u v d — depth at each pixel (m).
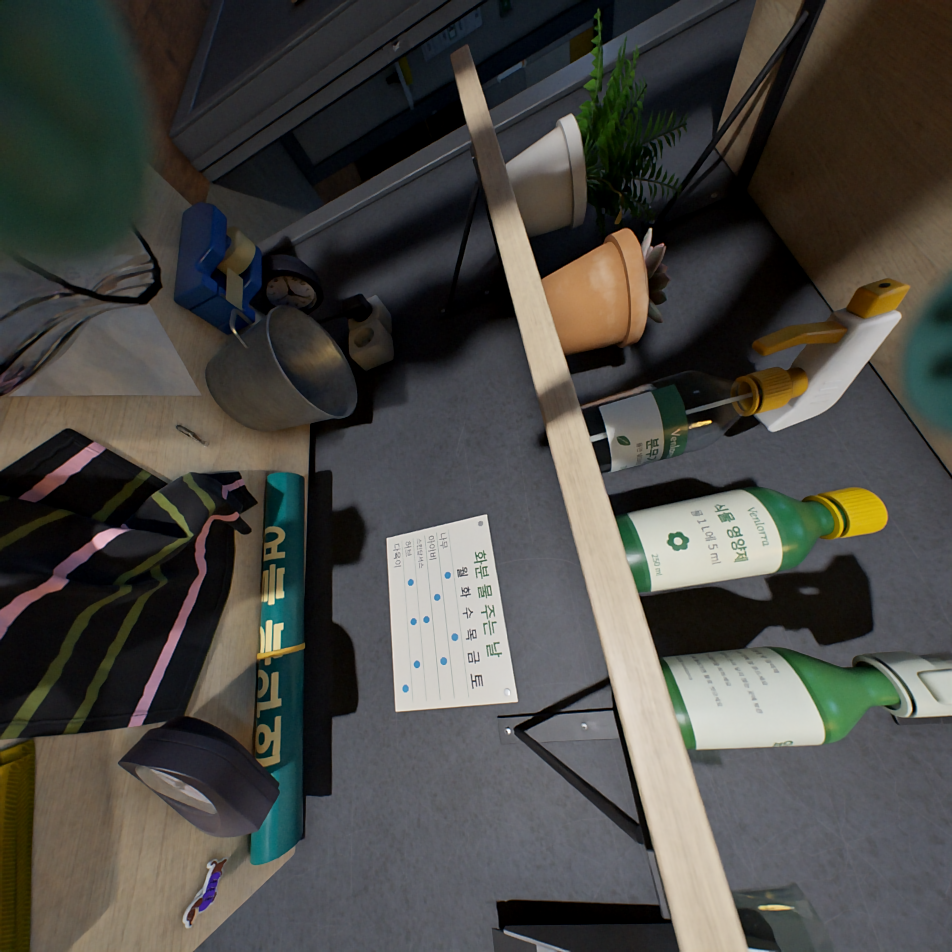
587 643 0.312
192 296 0.346
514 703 0.317
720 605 0.287
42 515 0.218
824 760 0.241
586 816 0.275
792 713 0.159
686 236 0.404
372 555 0.417
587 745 0.289
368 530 0.430
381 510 0.433
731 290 0.365
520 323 0.198
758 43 0.330
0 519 0.197
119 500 0.264
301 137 1.933
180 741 0.216
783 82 0.311
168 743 0.214
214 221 0.358
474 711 0.326
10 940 0.173
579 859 0.269
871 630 0.252
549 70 3.125
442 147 0.611
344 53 1.099
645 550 0.186
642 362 0.375
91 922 0.203
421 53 1.712
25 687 0.199
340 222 0.673
